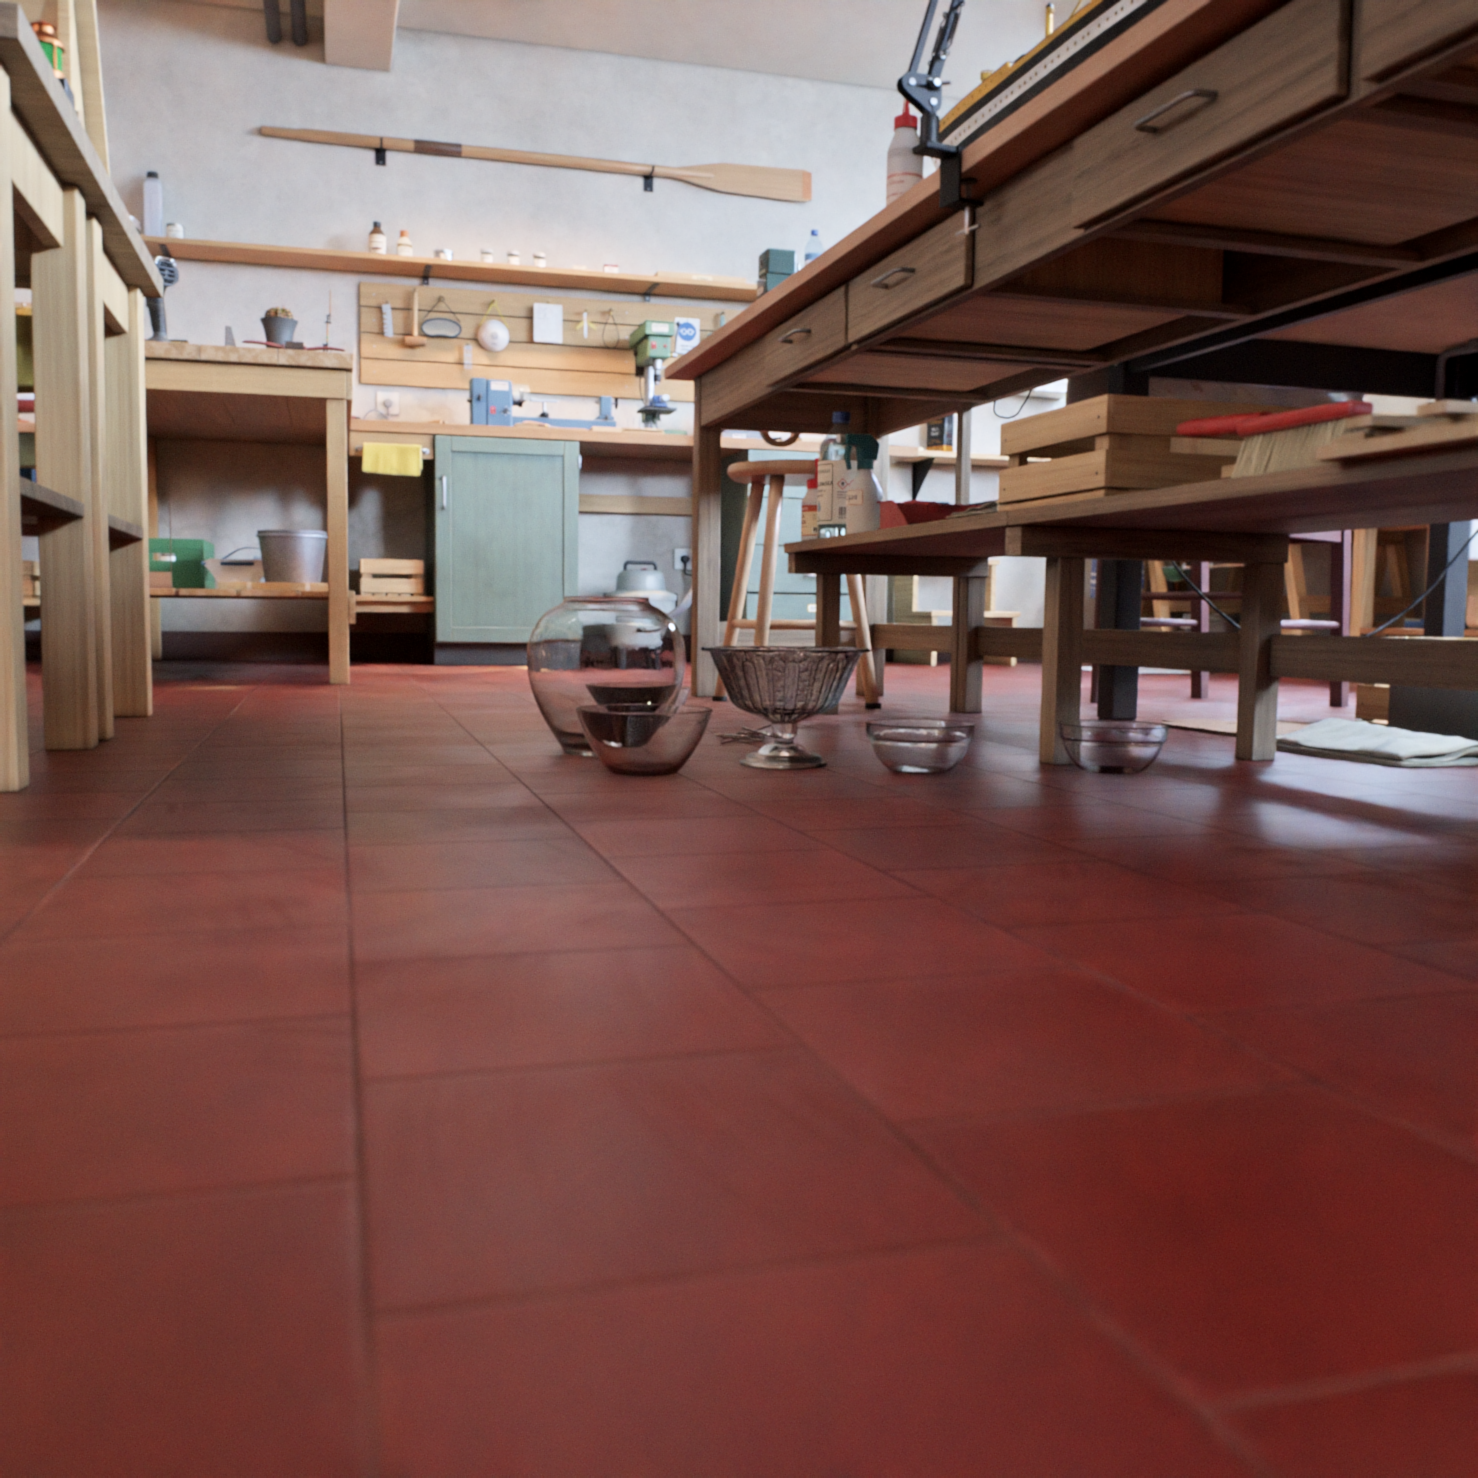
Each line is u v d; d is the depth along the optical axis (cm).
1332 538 309.0
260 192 505.1
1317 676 183.3
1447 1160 50.3
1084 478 164.1
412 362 524.0
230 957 77.7
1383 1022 67.7
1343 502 138.7
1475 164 133.3
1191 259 192.4
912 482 588.1
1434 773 180.0
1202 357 254.3
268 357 346.8
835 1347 37.0
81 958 76.9
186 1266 41.1
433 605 496.5
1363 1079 59.2
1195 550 187.3
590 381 543.8
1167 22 127.6
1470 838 125.9
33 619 496.4
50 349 182.9
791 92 558.3
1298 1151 51.1
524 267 513.2
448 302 525.7
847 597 531.7
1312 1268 41.8
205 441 507.5
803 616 527.3
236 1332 37.4
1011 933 86.0
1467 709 206.1
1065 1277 41.1
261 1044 62.2
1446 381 270.3
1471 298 222.9
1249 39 123.9
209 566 394.9
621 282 530.5
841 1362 36.3
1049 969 77.3
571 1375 35.5
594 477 549.6
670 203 548.4
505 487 491.8
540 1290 40.0
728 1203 46.1
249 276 506.7
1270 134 123.8
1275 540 190.8
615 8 496.0
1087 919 90.3
